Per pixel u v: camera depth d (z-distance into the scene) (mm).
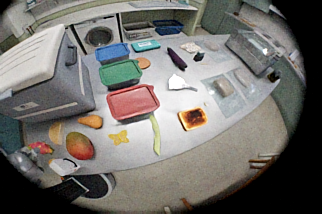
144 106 435
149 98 455
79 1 1303
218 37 882
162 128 452
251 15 1405
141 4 1417
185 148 394
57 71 249
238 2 1367
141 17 2072
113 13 1264
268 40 1081
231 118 456
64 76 285
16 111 270
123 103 443
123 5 1439
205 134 424
